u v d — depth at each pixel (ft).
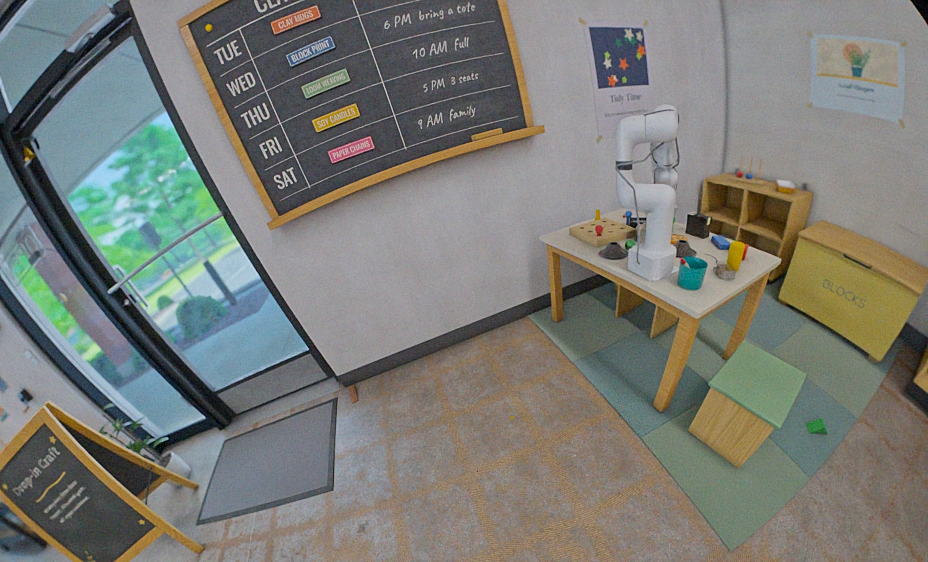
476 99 3.135
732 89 3.234
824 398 2.141
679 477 2.447
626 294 4.370
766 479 1.983
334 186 3.420
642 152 3.965
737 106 3.345
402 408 4.571
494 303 5.122
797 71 1.938
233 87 2.398
